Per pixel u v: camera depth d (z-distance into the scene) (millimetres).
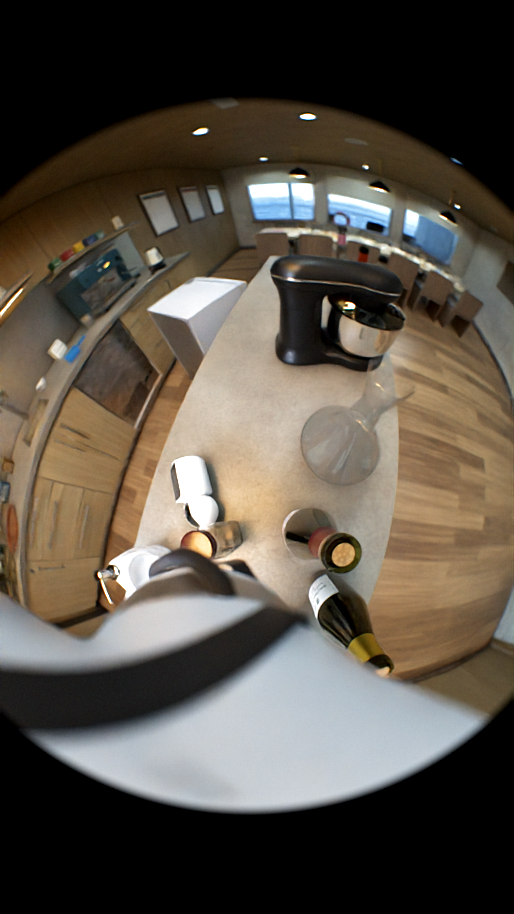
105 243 740
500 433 1011
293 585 360
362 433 435
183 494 366
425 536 1022
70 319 945
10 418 703
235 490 444
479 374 1265
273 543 396
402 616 851
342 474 416
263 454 459
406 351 1512
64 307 823
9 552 508
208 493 409
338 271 253
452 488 1065
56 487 846
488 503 896
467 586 722
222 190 1281
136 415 1516
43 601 577
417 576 938
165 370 1689
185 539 249
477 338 1425
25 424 807
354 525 378
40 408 873
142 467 1553
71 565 927
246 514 424
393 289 239
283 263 271
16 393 709
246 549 400
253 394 512
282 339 482
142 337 1271
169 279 1229
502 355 977
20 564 483
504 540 676
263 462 453
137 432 1627
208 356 586
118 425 1320
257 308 639
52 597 672
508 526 699
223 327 626
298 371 515
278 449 457
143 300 1103
